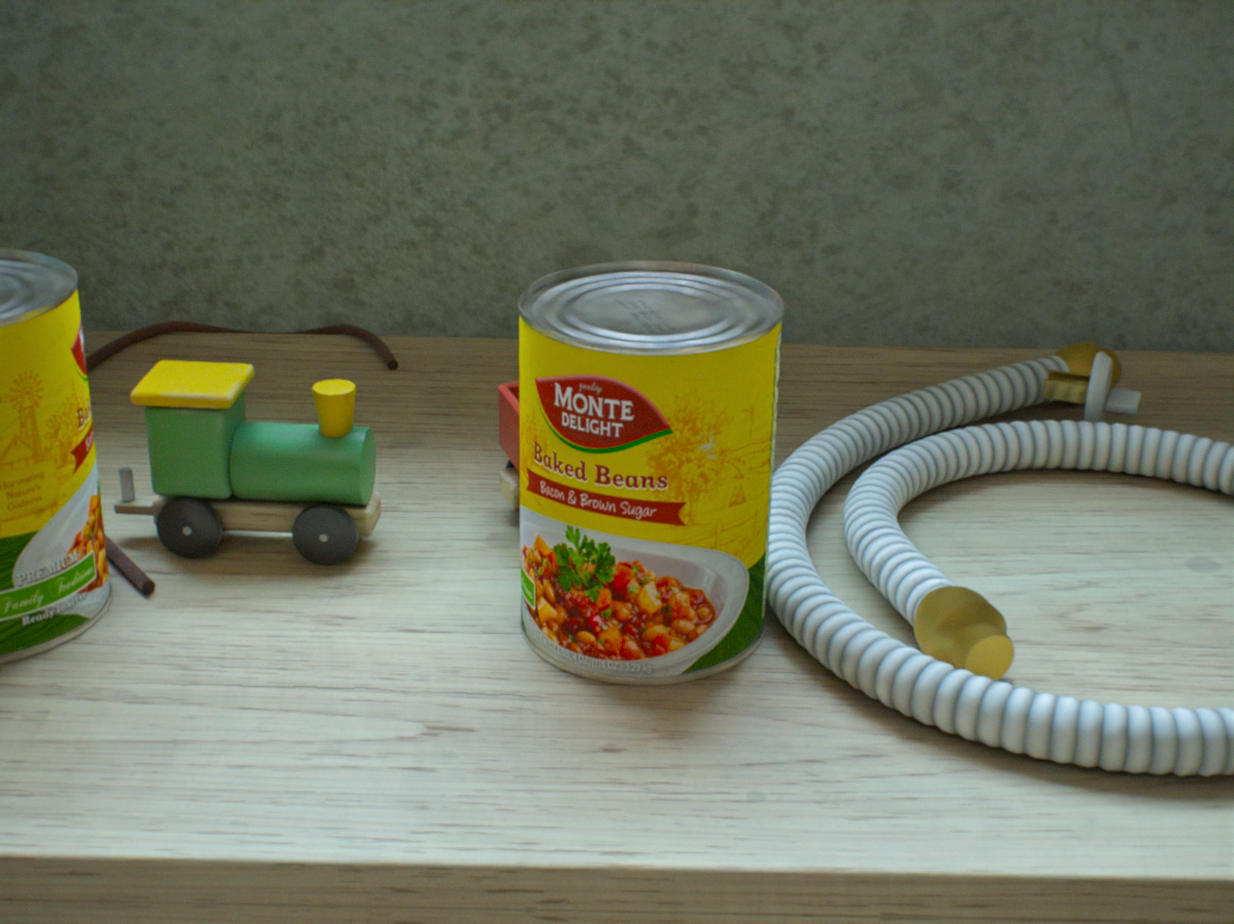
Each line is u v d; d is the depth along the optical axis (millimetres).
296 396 699
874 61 733
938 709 477
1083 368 692
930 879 429
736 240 764
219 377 561
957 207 758
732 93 739
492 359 741
